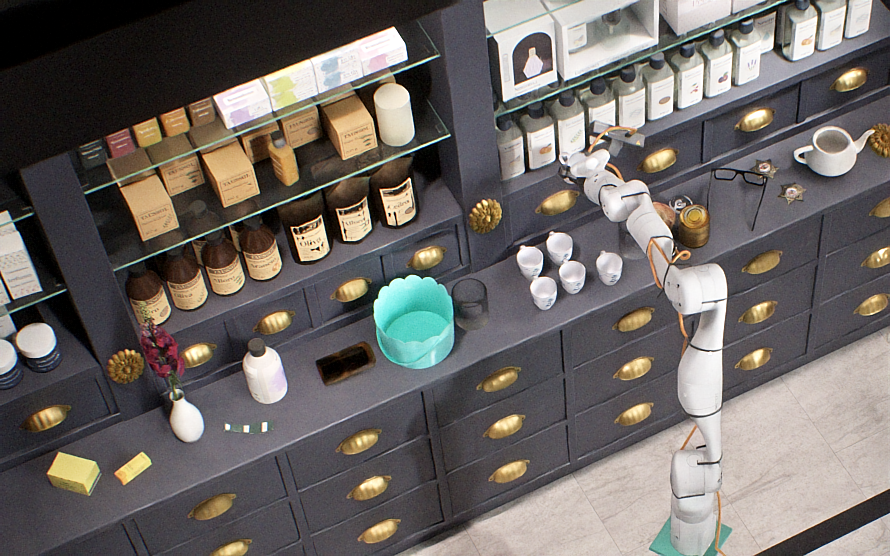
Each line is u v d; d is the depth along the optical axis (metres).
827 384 5.340
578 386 4.805
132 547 4.362
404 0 0.984
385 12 0.983
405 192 4.276
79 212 3.764
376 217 4.374
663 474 5.175
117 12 0.907
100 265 3.908
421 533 4.958
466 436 4.718
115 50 0.913
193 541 4.457
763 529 5.083
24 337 4.084
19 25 0.902
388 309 4.454
